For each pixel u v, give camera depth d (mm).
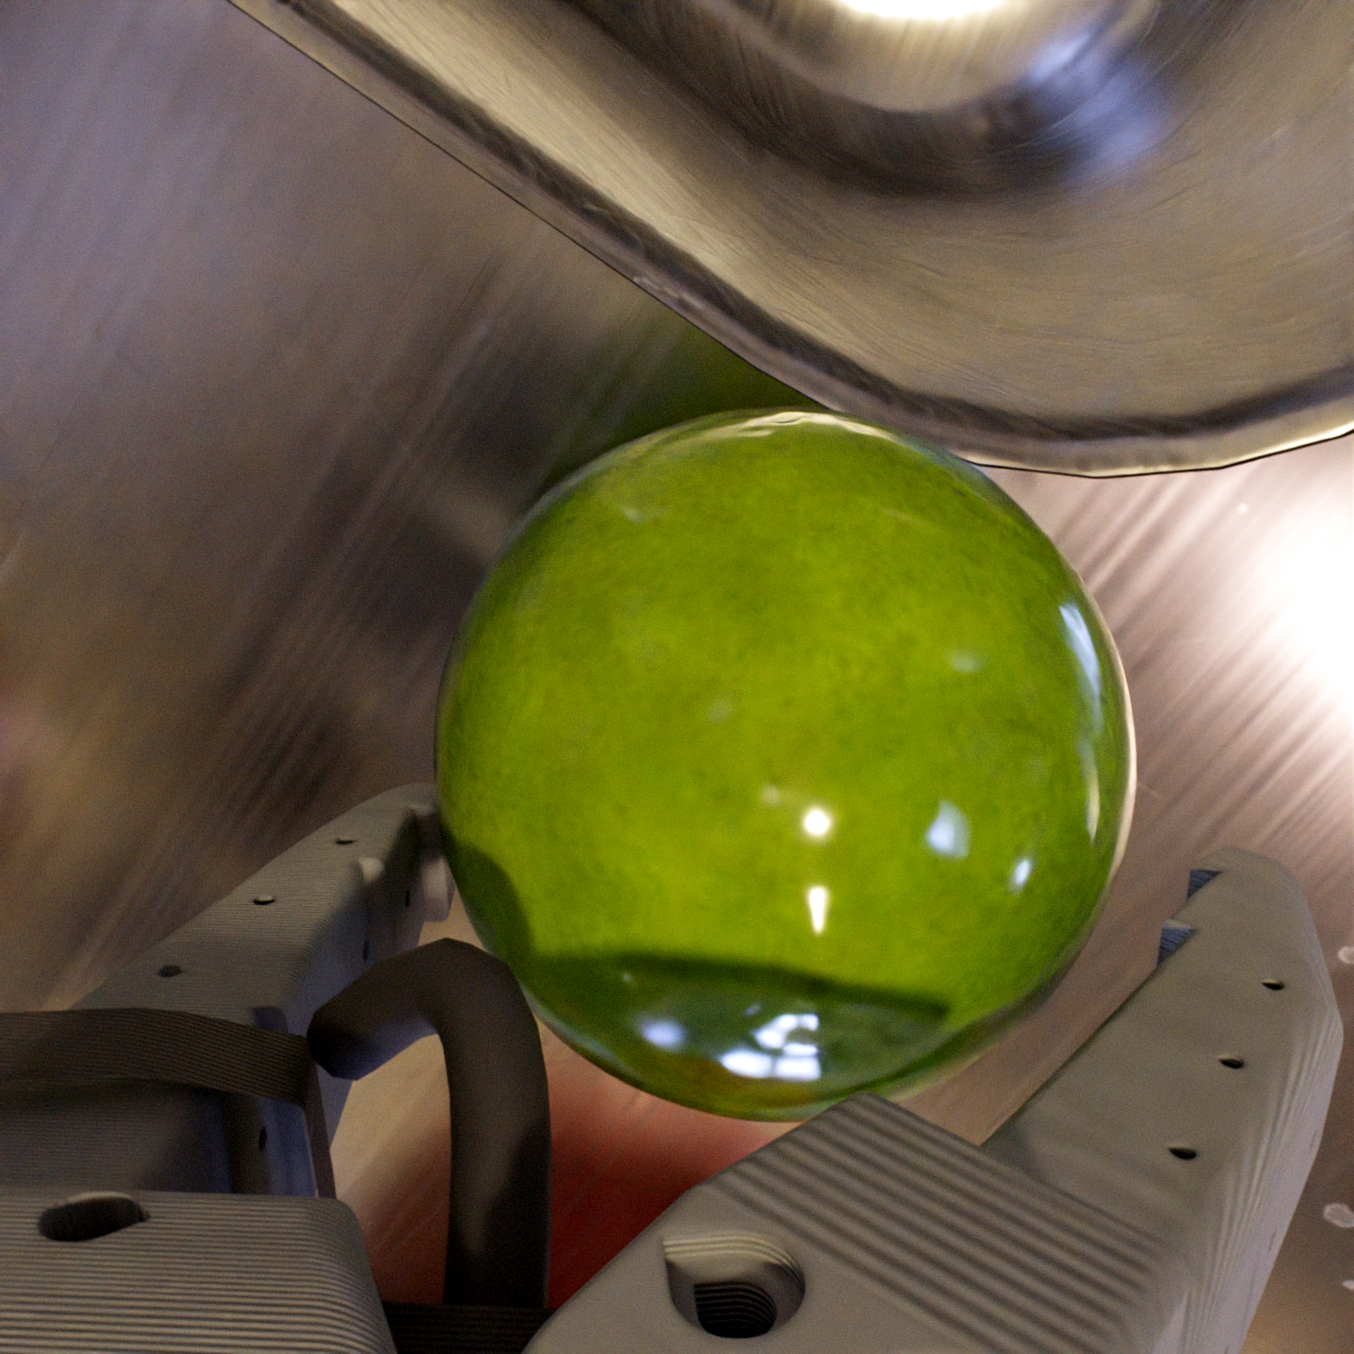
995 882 100
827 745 96
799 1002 97
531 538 114
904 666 98
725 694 97
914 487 108
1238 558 152
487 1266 74
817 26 291
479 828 107
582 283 142
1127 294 194
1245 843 165
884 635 99
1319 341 160
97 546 153
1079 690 106
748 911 97
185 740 162
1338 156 192
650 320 144
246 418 148
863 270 203
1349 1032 175
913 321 182
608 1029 106
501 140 142
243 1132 98
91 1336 59
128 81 136
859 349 158
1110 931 170
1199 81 250
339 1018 90
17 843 167
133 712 160
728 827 96
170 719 161
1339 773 162
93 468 150
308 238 141
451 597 155
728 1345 58
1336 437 149
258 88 136
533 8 224
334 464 149
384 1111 181
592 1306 60
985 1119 180
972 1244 65
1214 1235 82
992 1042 109
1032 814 101
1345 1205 185
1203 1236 81
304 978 105
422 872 131
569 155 153
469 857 110
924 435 150
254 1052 94
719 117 260
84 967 173
